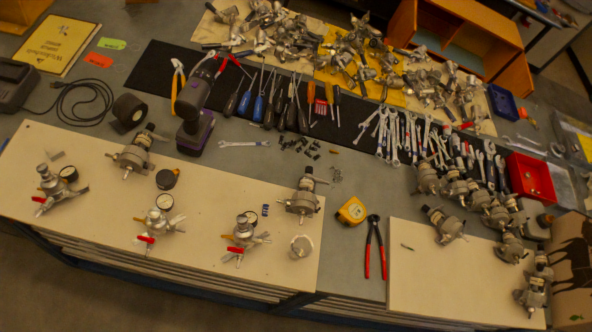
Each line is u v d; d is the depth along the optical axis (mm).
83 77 987
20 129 829
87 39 1055
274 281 818
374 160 1121
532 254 1079
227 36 1180
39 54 975
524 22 3092
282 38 1265
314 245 894
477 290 951
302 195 879
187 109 743
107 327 1415
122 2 1197
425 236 1000
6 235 1469
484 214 1067
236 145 1006
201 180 902
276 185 955
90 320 1408
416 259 952
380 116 1207
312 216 931
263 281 812
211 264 799
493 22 2227
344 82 1273
